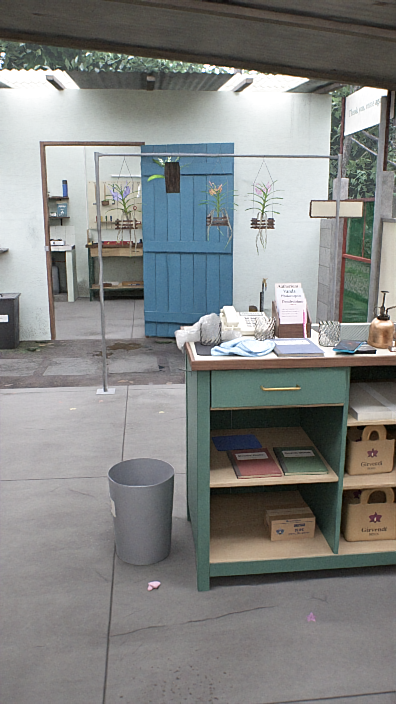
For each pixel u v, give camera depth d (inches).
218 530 92.70
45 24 150.54
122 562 91.81
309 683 67.67
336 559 85.92
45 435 144.06
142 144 235.76
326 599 82.80
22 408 163.74
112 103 230.88
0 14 145.81
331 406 85.75
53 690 66.56
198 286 242.29
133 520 88.73
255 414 101.78
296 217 249.05
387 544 88.45
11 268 242.24
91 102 230.00
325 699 65.32
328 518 88.24
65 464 127.57
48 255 242.51
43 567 90.33
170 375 196.76
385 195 182.81
